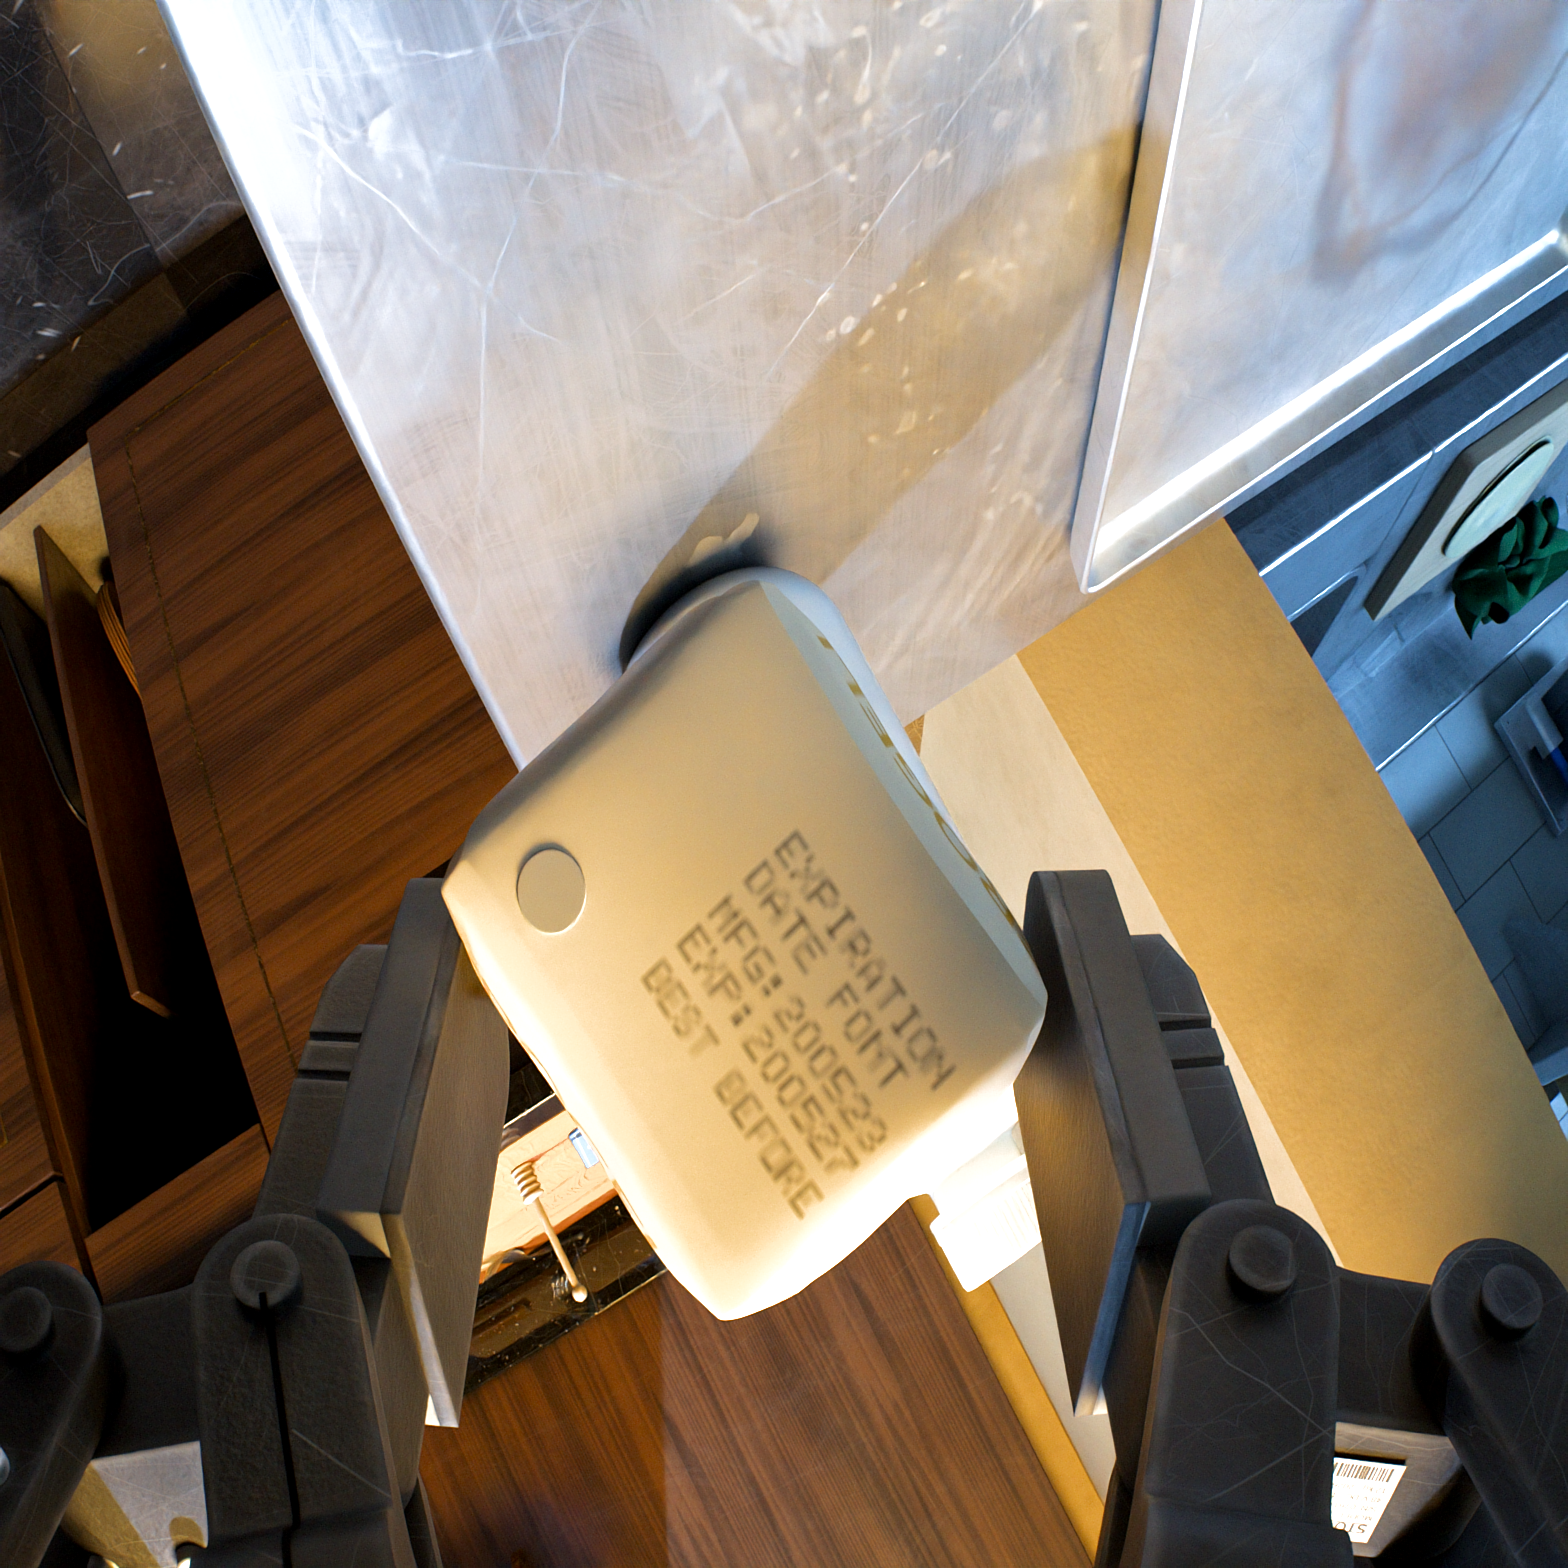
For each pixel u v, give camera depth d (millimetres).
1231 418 456
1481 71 343
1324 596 1140
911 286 297
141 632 1105
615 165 217
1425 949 493
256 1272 74
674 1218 96
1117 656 537
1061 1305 101
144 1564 73
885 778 102
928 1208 1483
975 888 102
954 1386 1379
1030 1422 1399
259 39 155
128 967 1056
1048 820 588
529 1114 944
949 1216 305
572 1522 1339
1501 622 1478
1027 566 467
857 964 99
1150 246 305
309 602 1105
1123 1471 86
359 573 1112
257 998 994
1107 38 259
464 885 98
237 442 1166
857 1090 97
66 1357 68
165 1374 74
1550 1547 59
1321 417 484
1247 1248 77
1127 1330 87
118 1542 71
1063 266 325
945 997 98
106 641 1328
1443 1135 468
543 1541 1331
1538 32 342
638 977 98
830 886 99
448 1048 98
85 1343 69
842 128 241
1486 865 1584
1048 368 363
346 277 201
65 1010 1085
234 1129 1424
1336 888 502
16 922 1046
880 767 102
